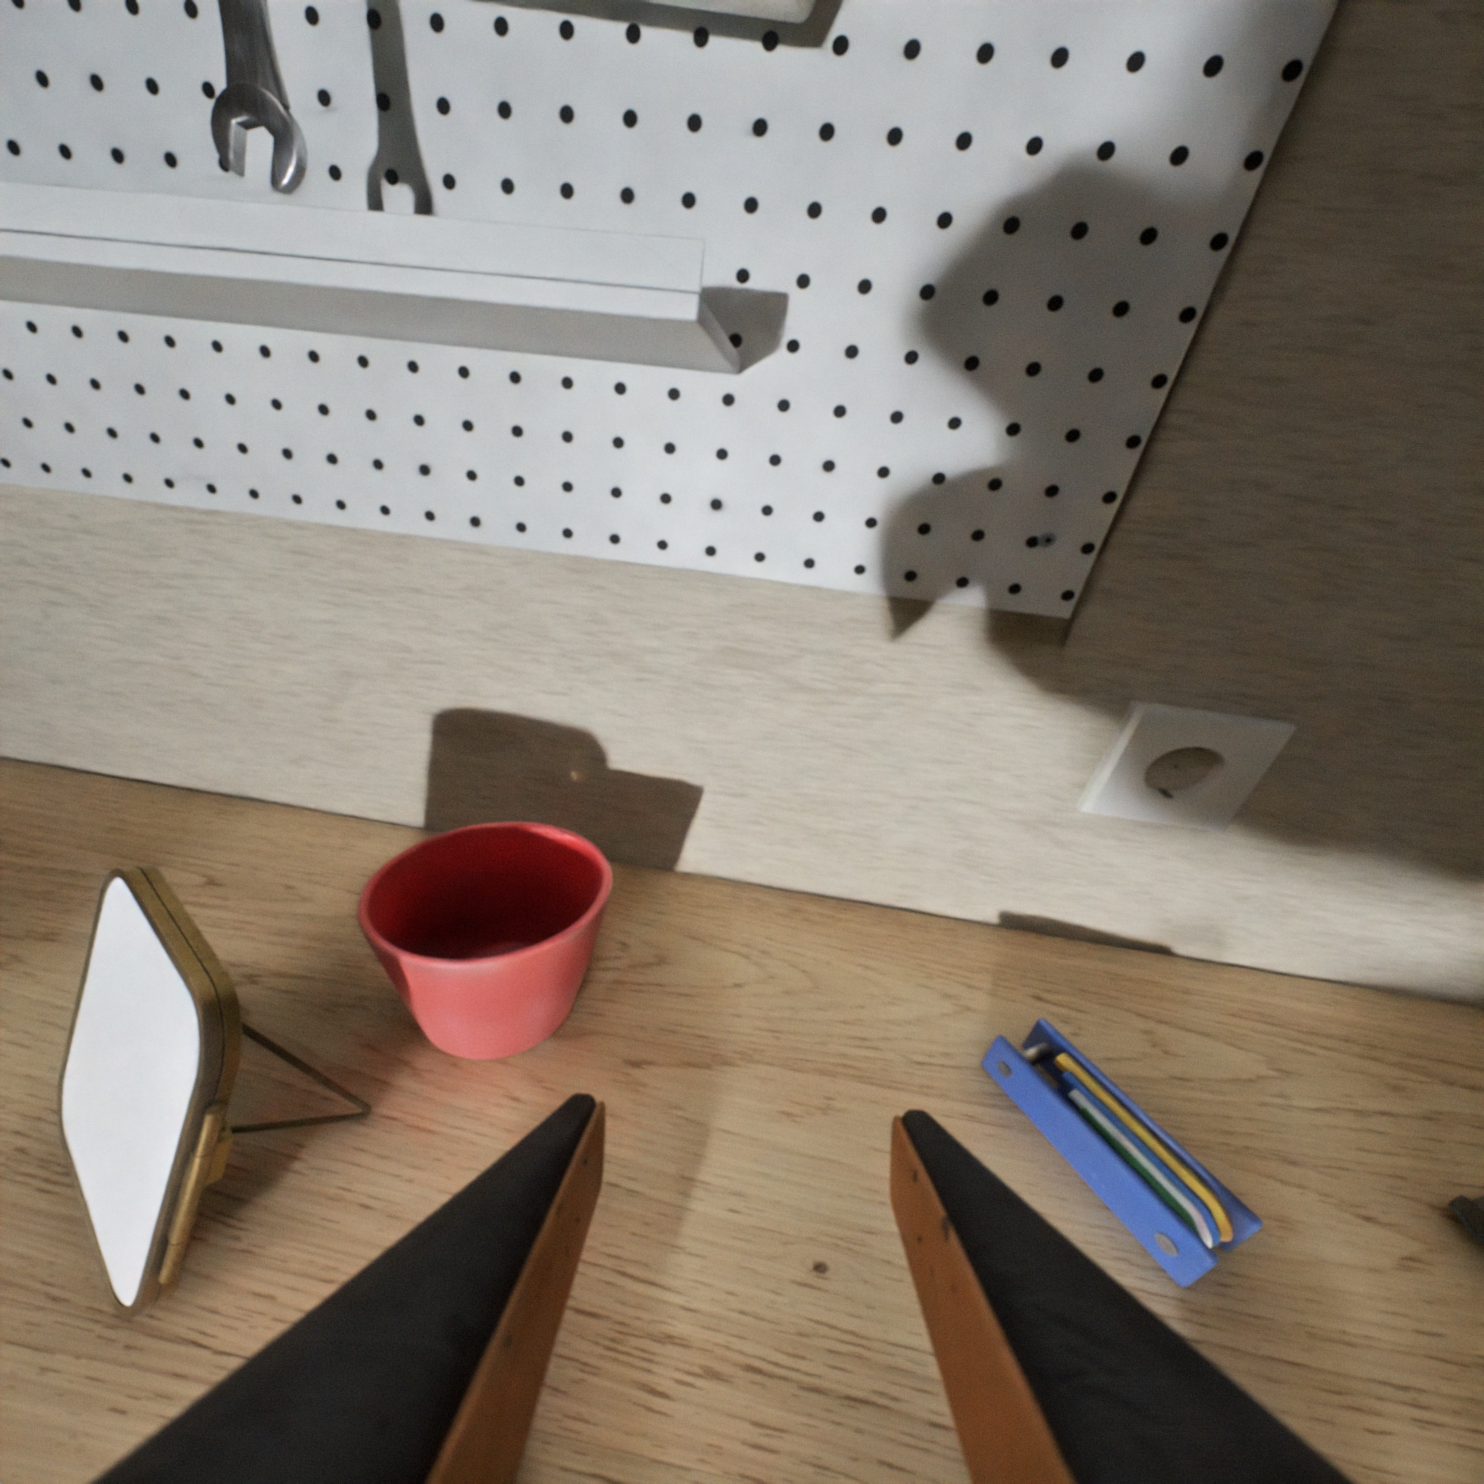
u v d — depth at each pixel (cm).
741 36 21.3
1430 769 32.5
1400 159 21.9
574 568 33.8
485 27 22.2
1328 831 35.1
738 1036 31.3
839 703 35.5
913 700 34.8
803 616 33.3
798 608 33.1
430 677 38.7
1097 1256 23.7
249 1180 23.1
